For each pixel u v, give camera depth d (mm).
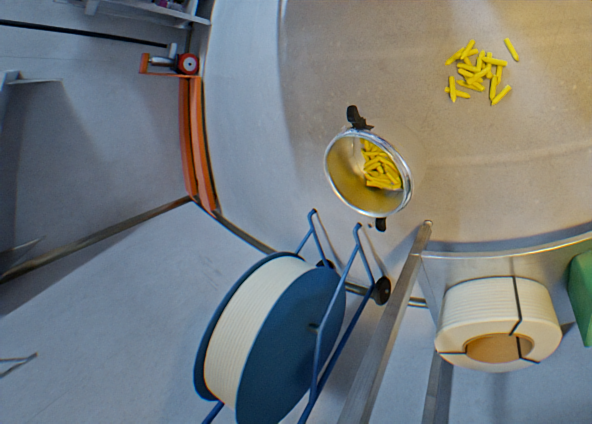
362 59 702
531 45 707
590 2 740
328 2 755
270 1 768
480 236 543
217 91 647
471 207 578
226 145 569
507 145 633
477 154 627
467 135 642
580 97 663
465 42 712
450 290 310
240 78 674
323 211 542
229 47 714
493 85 653
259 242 414
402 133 581
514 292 272
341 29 728
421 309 370
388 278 453
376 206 469
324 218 532
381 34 722
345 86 679
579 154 615
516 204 578
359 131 482
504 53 702
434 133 644
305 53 707
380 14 739
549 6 737
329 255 468
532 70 688
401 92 676
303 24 736
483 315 198
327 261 433
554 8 735
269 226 467
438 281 335
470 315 201
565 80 678
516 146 631
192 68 613
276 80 678
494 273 347
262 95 659
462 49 689
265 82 675
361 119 512
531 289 286
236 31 736
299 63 697
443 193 592
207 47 714
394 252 509
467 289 297
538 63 693
